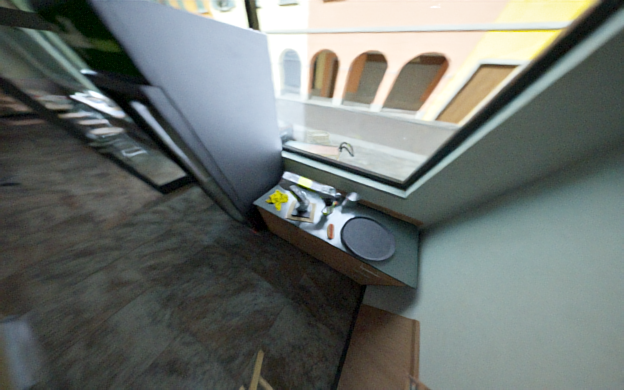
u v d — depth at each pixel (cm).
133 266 137.4
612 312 28.4
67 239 152.8
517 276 43.8
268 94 75.8
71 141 317.2
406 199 91.1
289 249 160.6
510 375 34.9
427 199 83.4
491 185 62.5
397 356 63.7
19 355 93.2
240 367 95.7
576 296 32.9
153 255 146.2
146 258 143.6
